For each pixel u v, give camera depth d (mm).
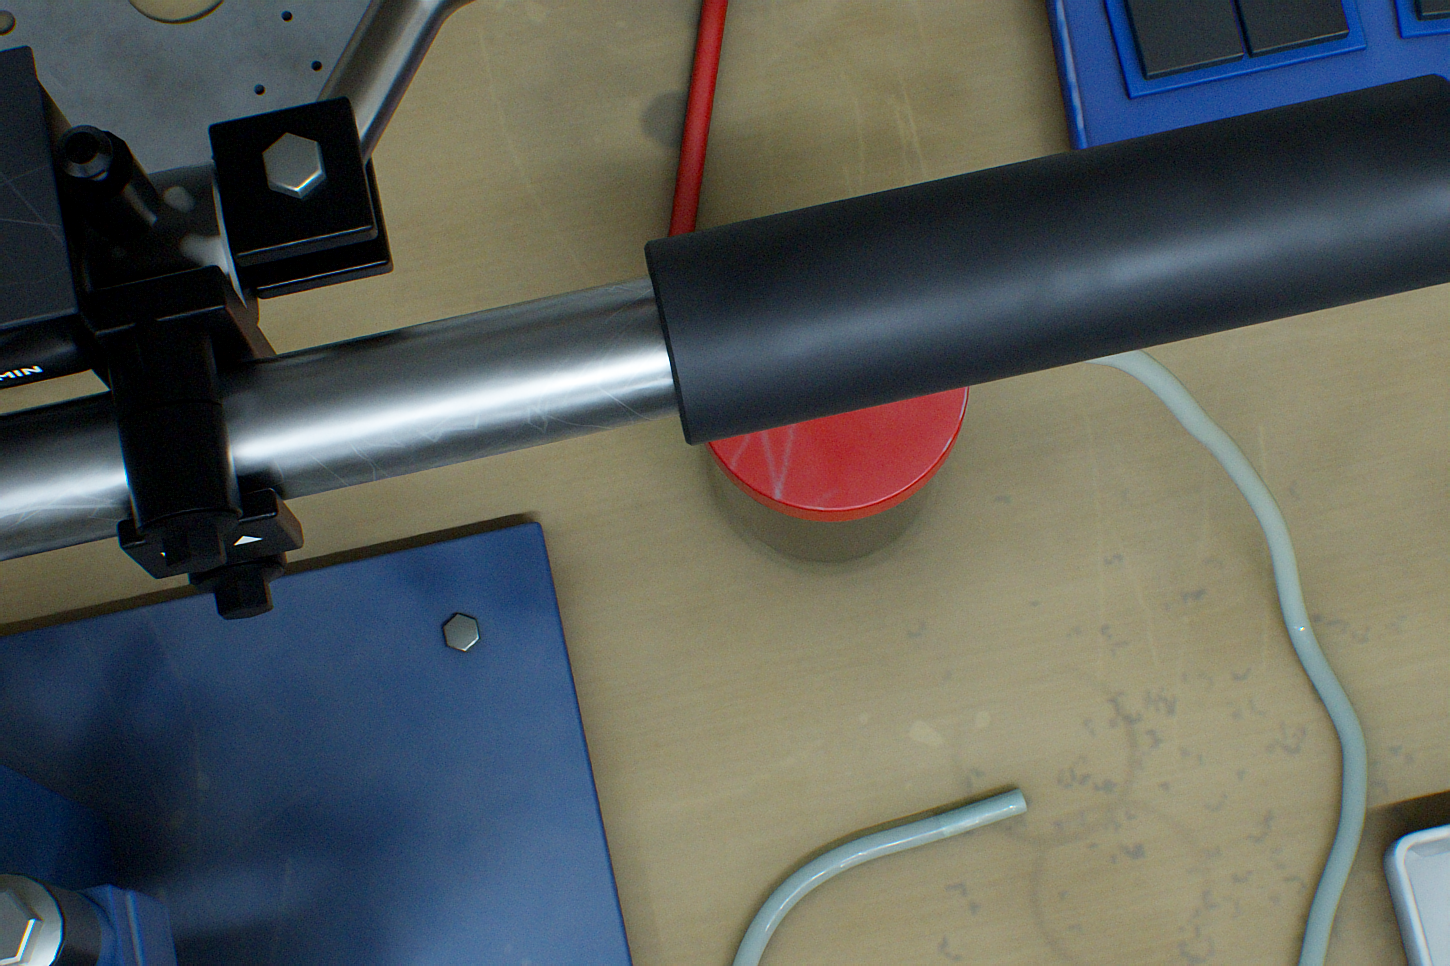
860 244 453
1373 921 909
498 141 968
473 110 970
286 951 905
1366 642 927
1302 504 937
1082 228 452
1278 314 464
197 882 910
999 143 964
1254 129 458
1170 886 913
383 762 916
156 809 915
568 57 973
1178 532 936
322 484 460
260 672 923
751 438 832
